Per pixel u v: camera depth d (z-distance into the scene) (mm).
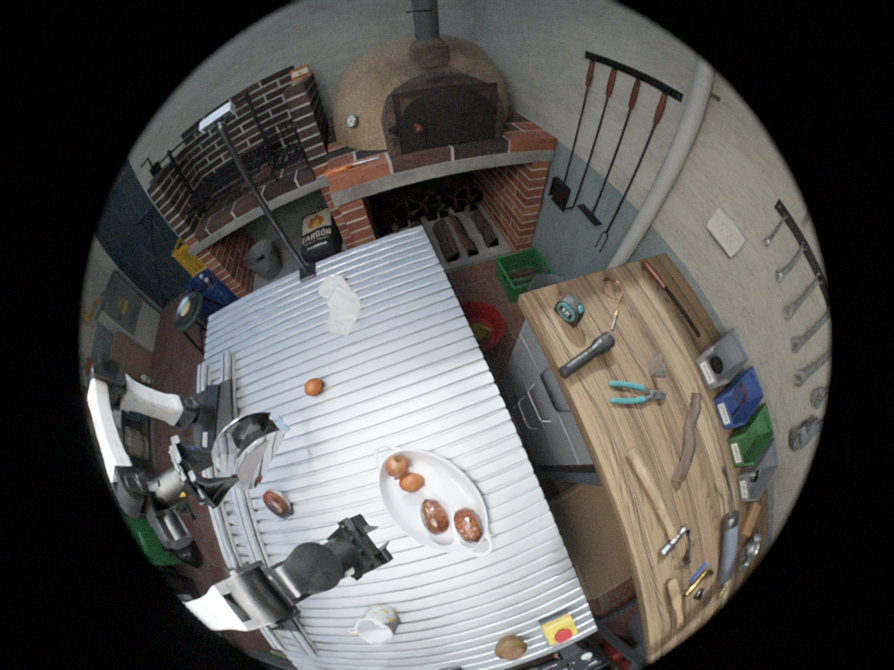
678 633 209
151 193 669
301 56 849
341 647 333
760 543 262
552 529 488
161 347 1701
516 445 577
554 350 627
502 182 1593
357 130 950
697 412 508
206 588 776
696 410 511
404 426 603
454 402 624
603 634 622
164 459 1236
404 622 398
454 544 476
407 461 529
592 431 542
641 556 398
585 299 686
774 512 286
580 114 827
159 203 767
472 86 768
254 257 1770
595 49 514
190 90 497
